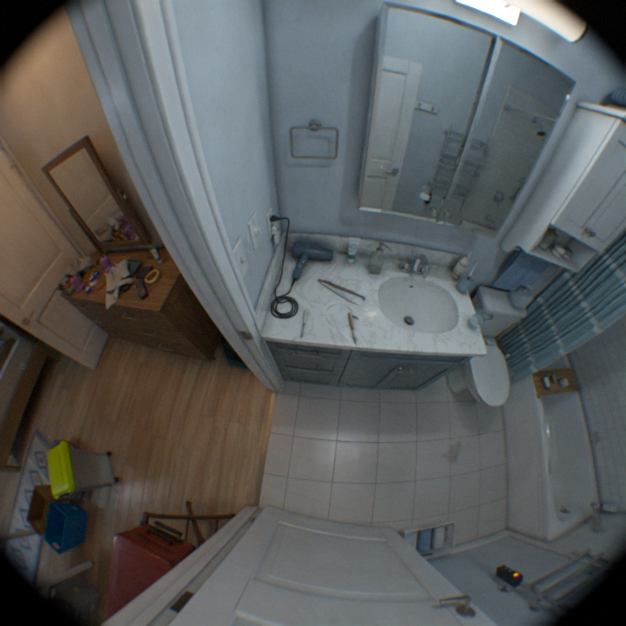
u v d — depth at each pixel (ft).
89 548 1.693
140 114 0.556
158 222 1.155
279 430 4.488
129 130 0.588
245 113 1.363
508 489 3.018
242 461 4.012
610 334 2.327
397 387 4.539
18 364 3.026
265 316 2.850
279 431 4.475
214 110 0.966
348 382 4.441
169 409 4.555
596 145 0.704
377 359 3.146
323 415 4.709
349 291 3.131
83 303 3.406
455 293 3.190
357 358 3.180
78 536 1.674
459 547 2.349
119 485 3.079
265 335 2.748
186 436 4.215
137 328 3.968
